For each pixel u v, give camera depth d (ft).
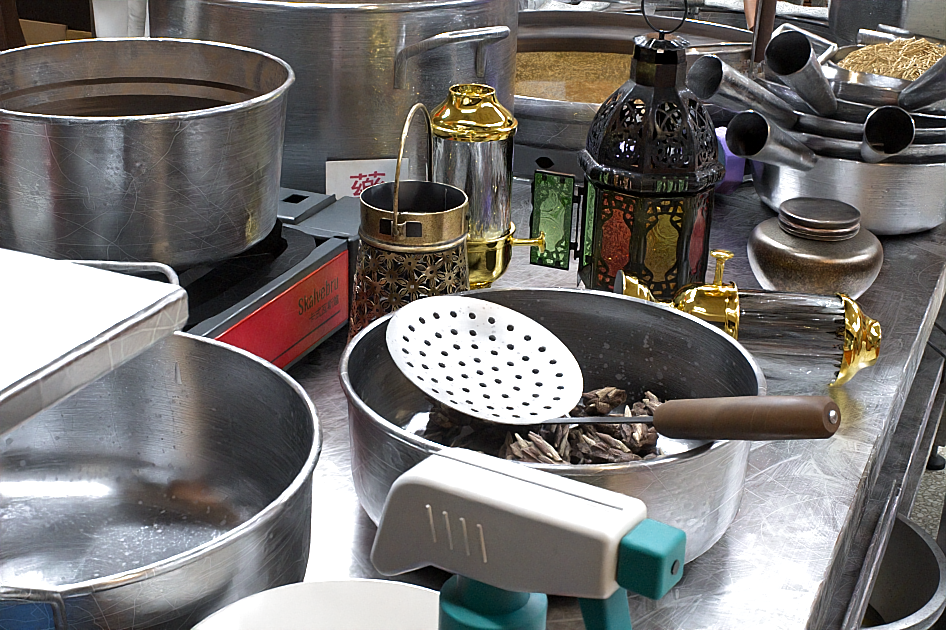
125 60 3.767
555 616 2.654
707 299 3.505
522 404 3.208
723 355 3.089
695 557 2.763
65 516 2.899
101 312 1.176
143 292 1.219
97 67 3.749
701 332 3.150
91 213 3.132
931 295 4.235
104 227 3.150
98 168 3.082
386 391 3.170
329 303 3.653
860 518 3.267
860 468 3.224
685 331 3.189
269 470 2.824
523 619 1.375
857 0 7.313
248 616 2.215
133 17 6.383
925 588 5.994
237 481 2.895
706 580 2.782
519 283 4.215
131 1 6.355
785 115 4.525
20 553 2.783
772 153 4.257
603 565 1.270
